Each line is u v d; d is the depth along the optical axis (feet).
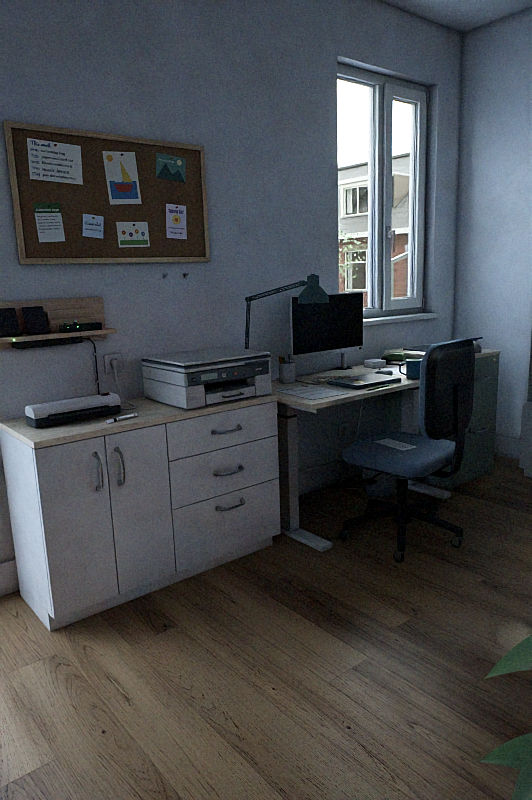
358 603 7.609
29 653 6.797
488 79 12.310
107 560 7.304
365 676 6.230
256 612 7.479
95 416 7.503
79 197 7.966
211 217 9.350
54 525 6.812
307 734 5.469
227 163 9.394
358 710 5.749
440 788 4.855
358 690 6.025
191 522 8.021
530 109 11.753
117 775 5.084
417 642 6.772
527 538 9.281
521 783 2.644
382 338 12.346
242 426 8.339
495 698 5.851
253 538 8.769
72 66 7.716
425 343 13.294
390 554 8.900
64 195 7.839
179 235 8.986
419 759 5.150
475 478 11.999
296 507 9.530
